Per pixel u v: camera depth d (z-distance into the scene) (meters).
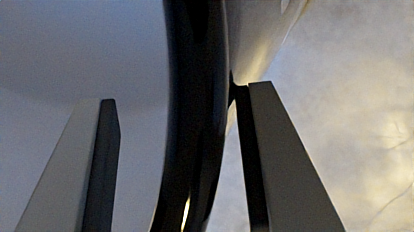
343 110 0.209
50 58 0.230
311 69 0.207
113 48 0.222
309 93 0.210
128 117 0.226
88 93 0.230
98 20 0.220
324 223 0.085
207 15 0.080
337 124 0.211
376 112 0.206
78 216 0.093
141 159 0.194
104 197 0.100
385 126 0.206
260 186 0.096
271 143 0.102
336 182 0.217
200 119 0.085
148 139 0.206
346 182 0.216
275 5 0.132
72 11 0.222
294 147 0.100
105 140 0.110
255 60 0.127
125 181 0.185
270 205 0.089
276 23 0.138
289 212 0.088
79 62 0.227
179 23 0.081
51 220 0.092
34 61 0.232
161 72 0.220
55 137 0.222
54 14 0.224
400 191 0.212
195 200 0.089
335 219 0.086
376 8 0.196
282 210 0.088
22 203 0.192
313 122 0.213
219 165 0.088
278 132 0.104
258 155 0.103
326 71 0.206
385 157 0.210
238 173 0.226
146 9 0.214
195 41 0.081
